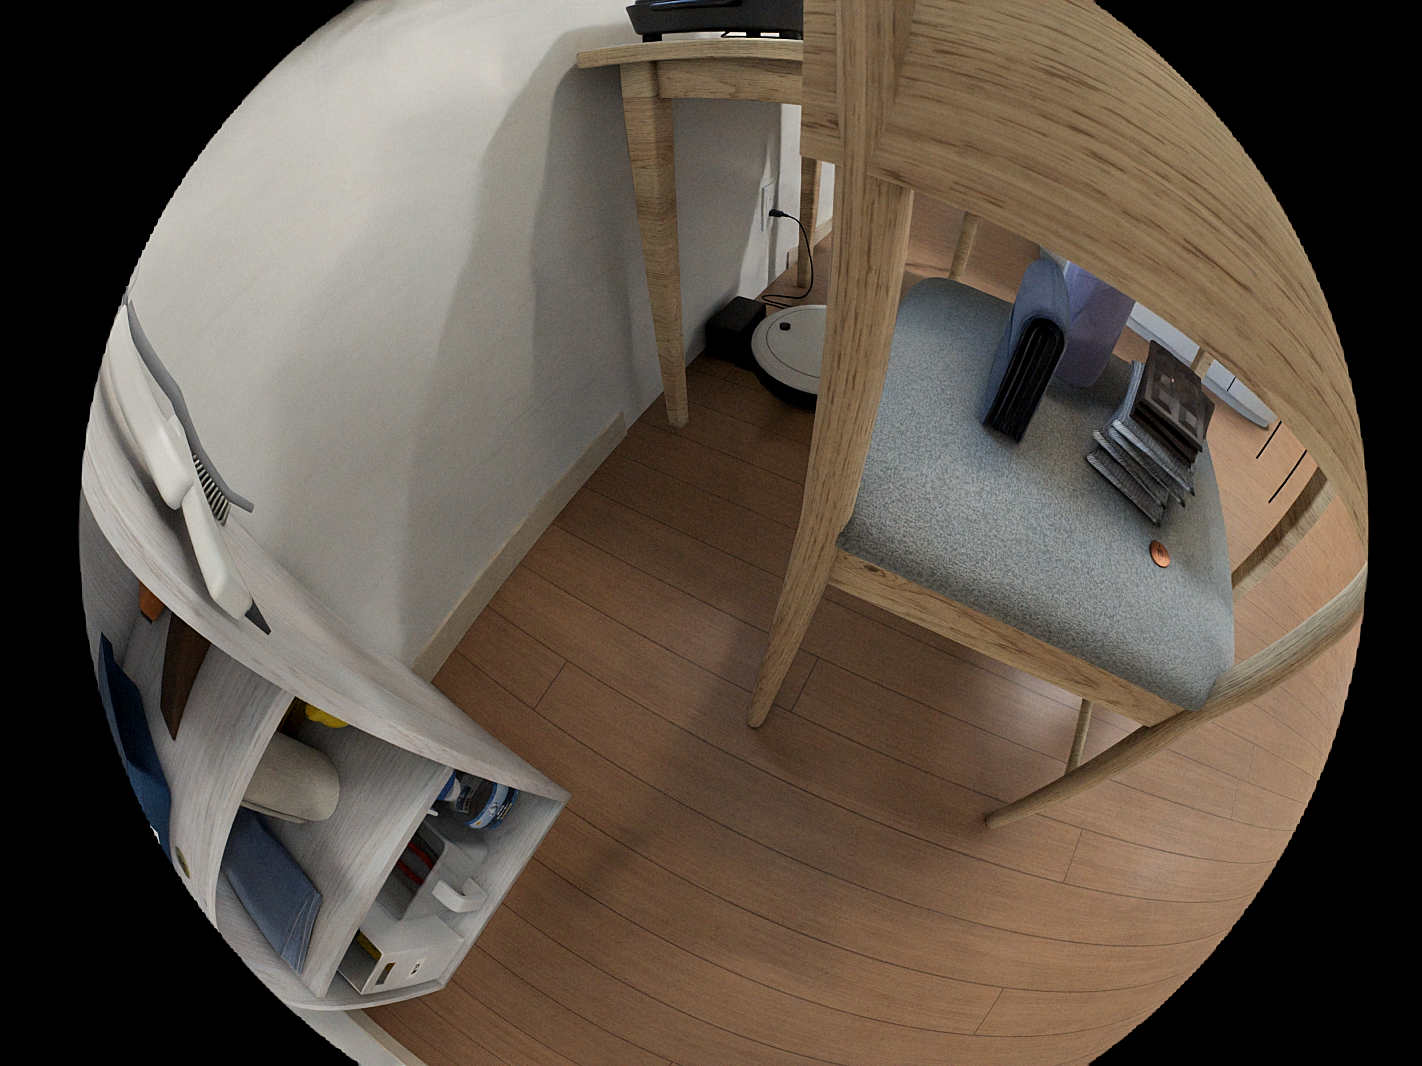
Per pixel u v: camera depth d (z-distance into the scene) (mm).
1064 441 348
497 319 565
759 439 952
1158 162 58
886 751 635
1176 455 252
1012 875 510
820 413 243
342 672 263
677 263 695
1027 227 101
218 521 242
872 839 567
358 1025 270
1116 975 345
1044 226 97
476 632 742
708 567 803
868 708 671
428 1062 294
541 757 636
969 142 94
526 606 768
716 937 499
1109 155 68
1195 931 315
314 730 352
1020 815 485
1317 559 729
